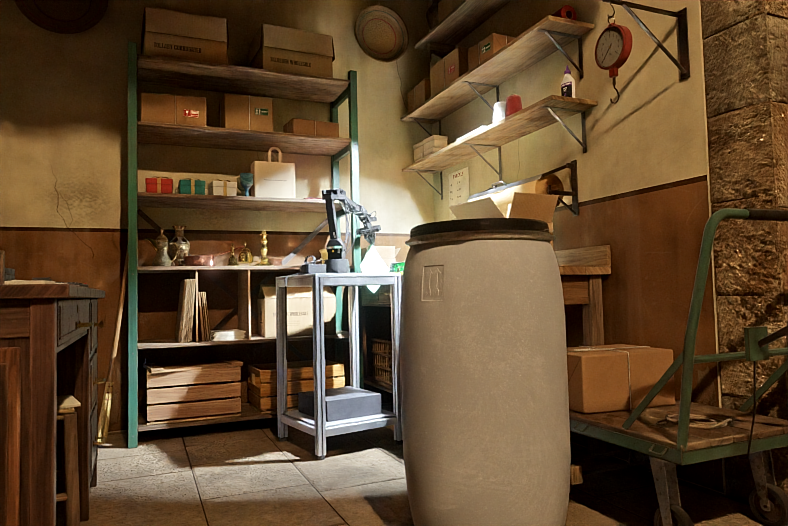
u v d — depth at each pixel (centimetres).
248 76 348.5
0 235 324.7
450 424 160.6
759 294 204.9
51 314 126.7
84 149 343.2
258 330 366.5
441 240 167.7
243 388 370.2
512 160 338.5
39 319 125.8
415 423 169.2
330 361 375.7
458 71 346.7
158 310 353.7
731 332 213.3
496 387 157.9
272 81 357.6
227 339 335.1
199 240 365.1
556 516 164.0
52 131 337.4
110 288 344.3
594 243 277.3
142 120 323.1
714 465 219.5
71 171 340.0
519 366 159.1
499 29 350.4
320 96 387.0
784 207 204.0
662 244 241.1
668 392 215.9
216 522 202.4
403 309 177.1
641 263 251.3
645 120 249.2
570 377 210.7
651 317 246.4
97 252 342.8
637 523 192.7
